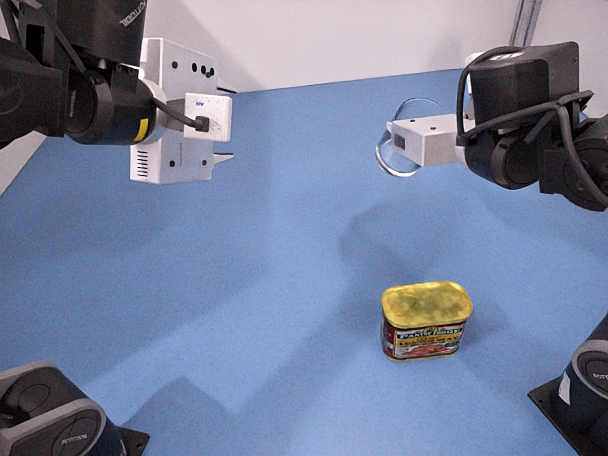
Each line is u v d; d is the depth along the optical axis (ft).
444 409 1.571
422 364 1.714
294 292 2.054
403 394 1.627
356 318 1.909
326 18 3.535
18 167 3.142
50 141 3.481
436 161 1.413
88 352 1.891
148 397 1.705
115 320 2.016
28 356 1.902
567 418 1.454
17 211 2.765
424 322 1.542
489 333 1.795
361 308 1.949
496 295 1.941
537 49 1.090
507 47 1.142
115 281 2.211
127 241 2.445
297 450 1.505
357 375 1.701
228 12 3.450
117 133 1.050
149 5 3.374
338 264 2.170
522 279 1.998
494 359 1.704
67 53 0.896
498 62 1.091
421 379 1.666
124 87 1.028
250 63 3.736
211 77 1.404
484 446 1.464
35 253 2.433
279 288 2.081
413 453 1.466
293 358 1.783
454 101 3.420
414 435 1.510
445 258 2.139
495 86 1.092
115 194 2.819
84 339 1.947
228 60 3.705
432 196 2.524
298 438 1.536
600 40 2.868
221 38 3.580
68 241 2.490
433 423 1.536
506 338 1.771
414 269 2.101
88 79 0.974
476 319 1.853
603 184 0.981
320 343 1.827
